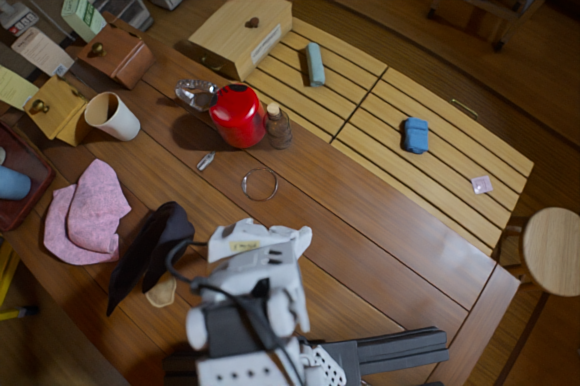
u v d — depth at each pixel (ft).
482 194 2.310
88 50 1.499
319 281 1.302
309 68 2.589
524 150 3.805
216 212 1.407
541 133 3.852
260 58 2.712
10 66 4.148
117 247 1.389
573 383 3.040
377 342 1.123
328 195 1.392
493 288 1.232
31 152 1.556
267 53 2.762
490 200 2.292
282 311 0.440
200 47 2.506
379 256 1.311
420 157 2.423
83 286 1.360
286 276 0.535
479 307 1.217
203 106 1.514
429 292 1.255
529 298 3.324
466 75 4.154
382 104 2.563
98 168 1.427
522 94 4.025
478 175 2.351
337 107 2.581
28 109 1.431
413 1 4.581
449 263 1.277
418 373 1.171
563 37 4.243
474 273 1.257
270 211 1.393
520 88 4.052
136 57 1.518
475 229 2.245
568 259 2.132
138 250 1.296
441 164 2.396
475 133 2.444
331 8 4.622
